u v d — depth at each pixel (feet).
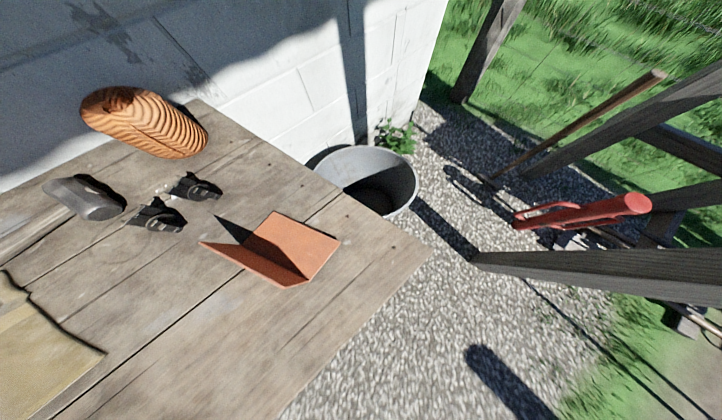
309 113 2.448
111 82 1.170
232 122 1.437
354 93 2.752
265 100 1.923
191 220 1.182
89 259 1.083
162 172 1.278
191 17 1.198
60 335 0.949
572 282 2.028
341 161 3.019
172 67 1.302
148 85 1.287
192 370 0.941
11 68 0.931
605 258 1.697
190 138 1.231
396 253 1.174
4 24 0.846
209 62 1.415
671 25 6.483
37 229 1.042
